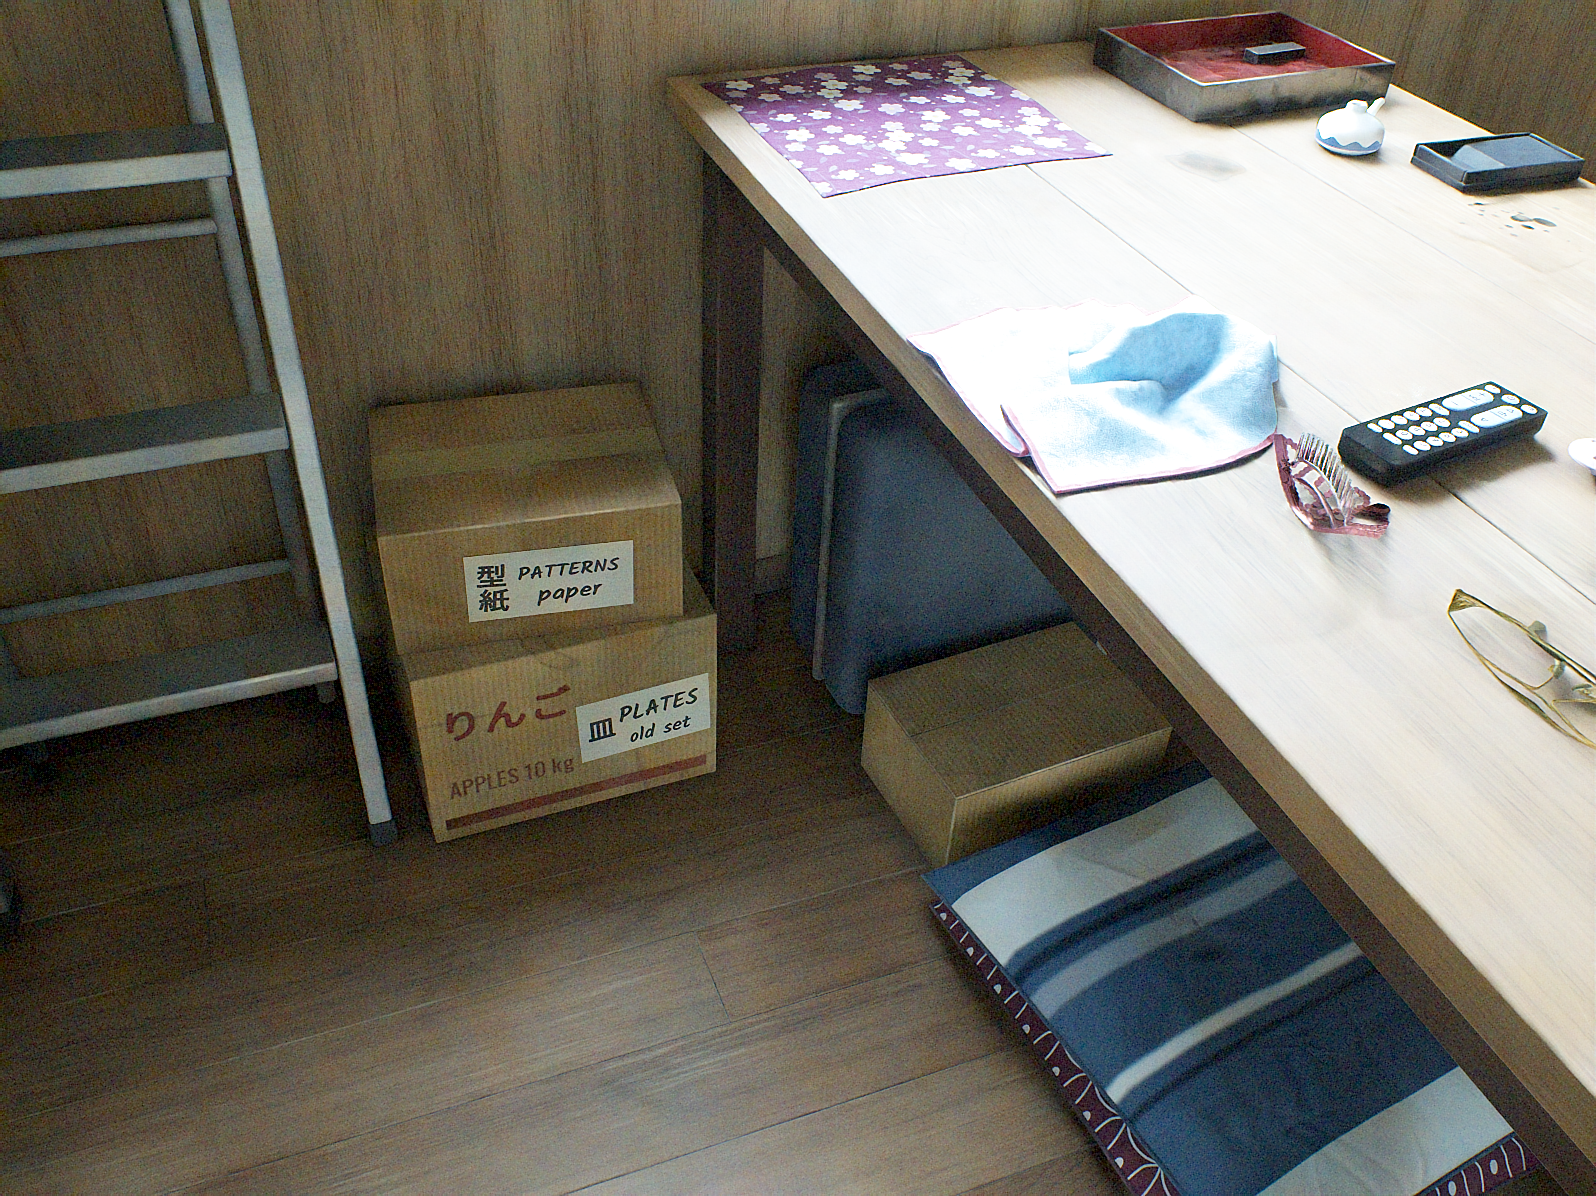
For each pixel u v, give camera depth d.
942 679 1.632
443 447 1.506
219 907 1.505
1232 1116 1.220
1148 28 1.549
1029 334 1.014
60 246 1.320
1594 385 1.023
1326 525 0.870
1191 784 1.532
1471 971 0.617
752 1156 1.306
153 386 1.480
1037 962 1.349
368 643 1.770
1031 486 0.903
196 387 1.498
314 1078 1.351
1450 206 1.275
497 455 1.497
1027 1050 1.405
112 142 1.217
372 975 1.445
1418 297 1.126
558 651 1.487
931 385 1.012
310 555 1.667
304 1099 1.333
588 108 1.474
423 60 1.387
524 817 1.612
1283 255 1.179
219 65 1.204
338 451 1.601
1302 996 1.315
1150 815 1.495
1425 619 0.801
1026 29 1.602
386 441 1.510
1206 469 0.911
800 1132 1.326
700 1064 1.379
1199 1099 1.233
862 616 1.616
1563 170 1.324
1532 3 1.843
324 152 1.404
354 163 1.421
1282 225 1.227
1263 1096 1.232
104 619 1.619
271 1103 1.329
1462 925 0.629
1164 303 1.100
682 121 1.441
